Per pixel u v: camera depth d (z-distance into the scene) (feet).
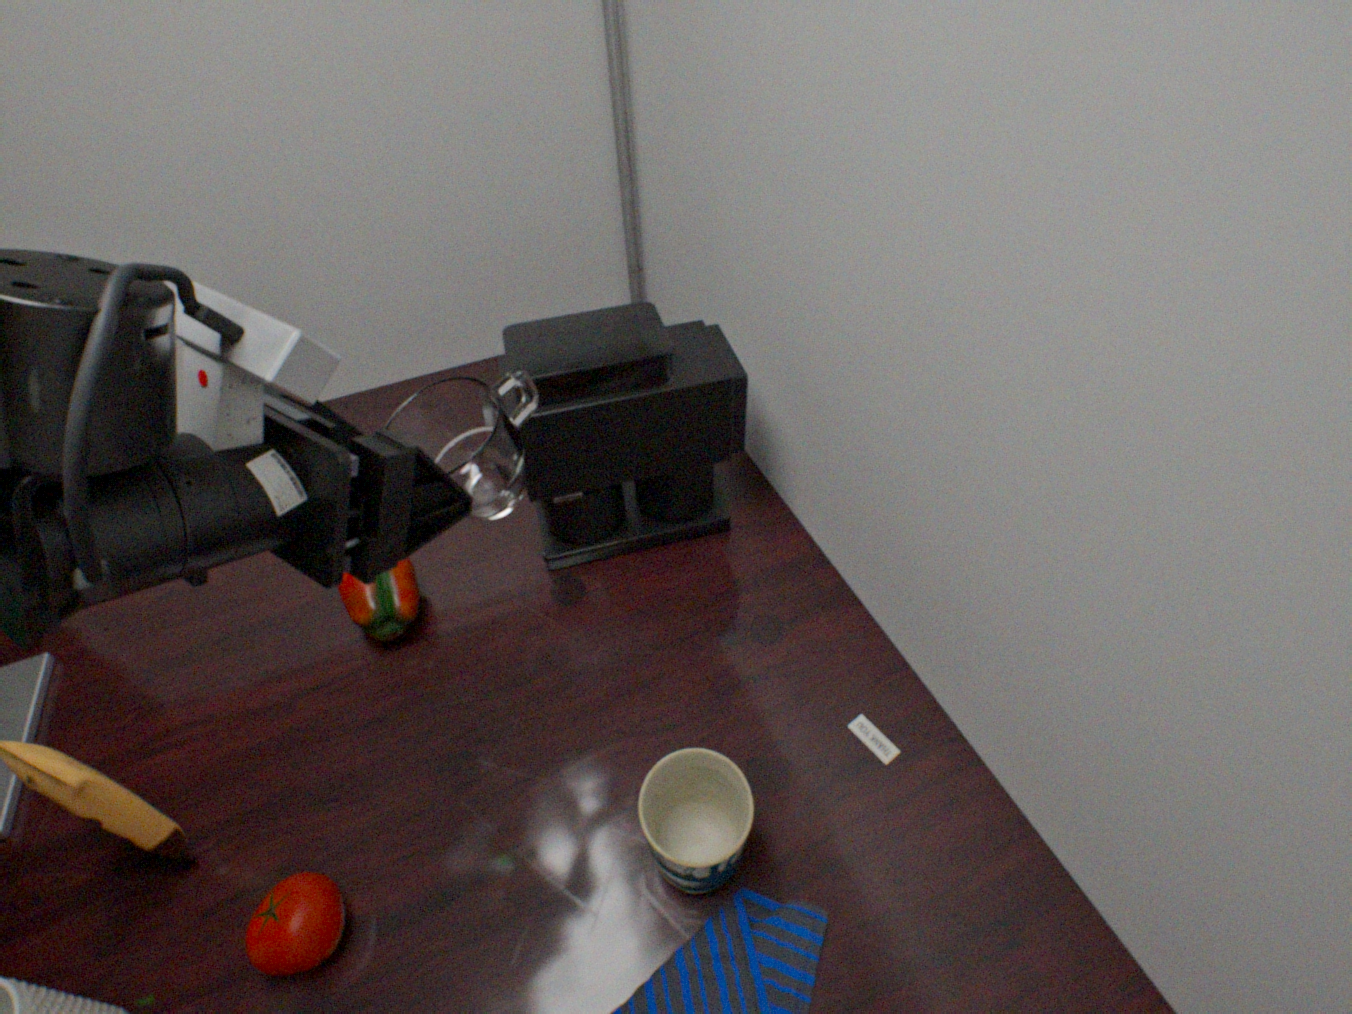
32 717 2.105
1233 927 1.287
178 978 1.636
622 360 1.933
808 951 1.604
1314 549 0.955
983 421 1.488
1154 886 1.445
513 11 2.532
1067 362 1.239
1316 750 1.040
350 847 1.827
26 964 1.670
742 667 2.151
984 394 1.460
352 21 2.369
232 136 2.446
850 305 1.820
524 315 3.355
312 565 1.086
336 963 1.642
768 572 2.409
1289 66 0.817
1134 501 1.200
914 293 1.568
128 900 1.760
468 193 2.884
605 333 2.035
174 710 2.135
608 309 2.131
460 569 2.481
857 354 1.862
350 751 2.015
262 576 2.500
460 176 2.829
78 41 2.139
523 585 2.417
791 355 2.218
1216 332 0.986
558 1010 1.559
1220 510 1.062
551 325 2.080
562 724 2.044
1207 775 1.236
